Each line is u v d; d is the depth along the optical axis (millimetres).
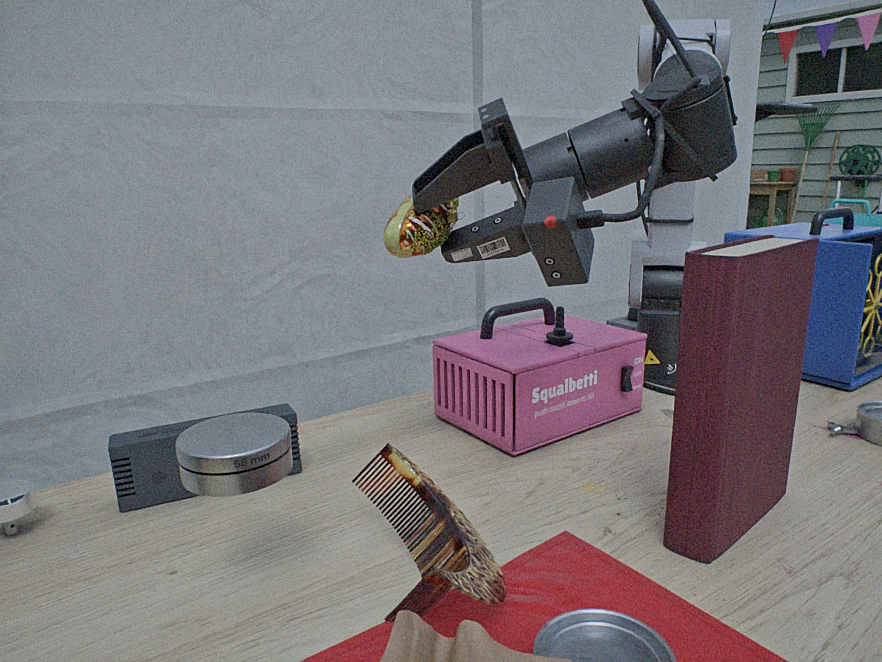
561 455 632
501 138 479
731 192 1387
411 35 867
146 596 433
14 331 667
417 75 885
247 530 512
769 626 390
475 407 662
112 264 709
